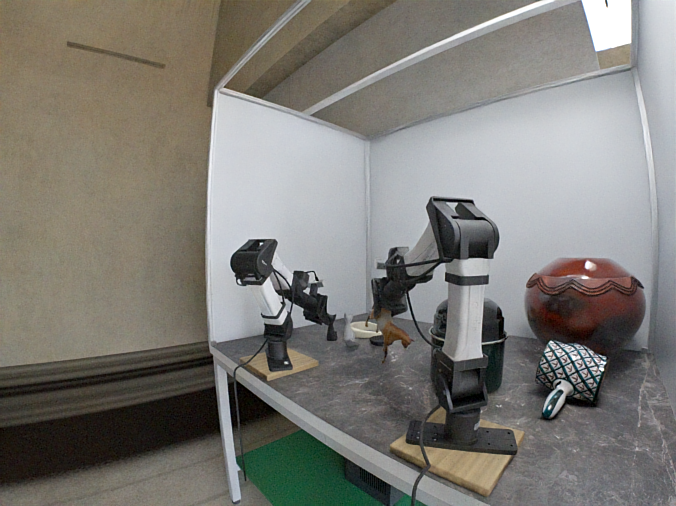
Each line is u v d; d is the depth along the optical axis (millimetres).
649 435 415
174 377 2427
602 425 485
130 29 3384
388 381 813
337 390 760
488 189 1273
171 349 3170
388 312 917
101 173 2770
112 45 3248
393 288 800
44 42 2725
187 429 1660
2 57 2398
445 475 412
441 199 551
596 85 923
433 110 1658
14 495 826
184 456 1394
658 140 678
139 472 1205
